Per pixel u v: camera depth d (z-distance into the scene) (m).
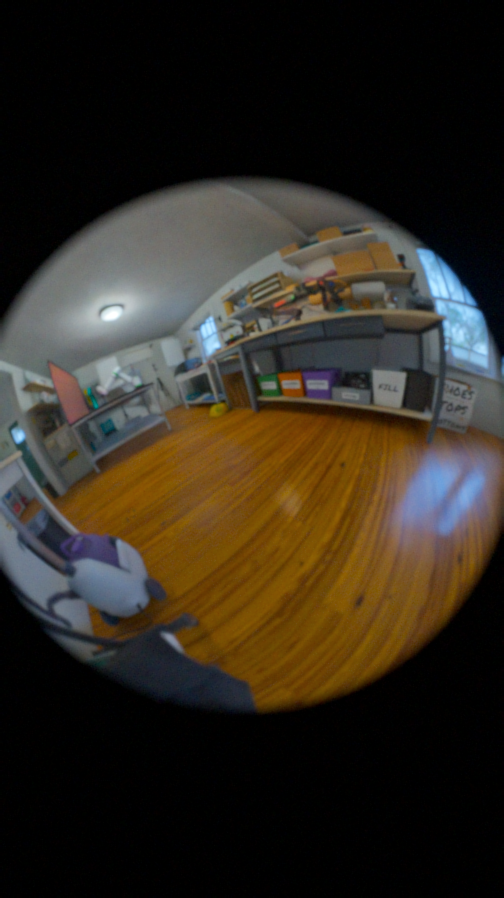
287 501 0.665
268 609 0.294
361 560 0.332
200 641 0.207
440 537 0.201
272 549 0.484
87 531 0.657
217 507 0.733
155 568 0.464
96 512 0.836
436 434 0.612
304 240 0.568
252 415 1.808
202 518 0.687
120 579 0.266
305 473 0.788
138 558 0.446
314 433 1.119
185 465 1.169
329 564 0.369
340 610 0.222
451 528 0.184
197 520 0.681
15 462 0.235
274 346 1.296
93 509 0.874
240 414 1.953
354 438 0.924
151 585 0.331
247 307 1.517
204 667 0.076
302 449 0.984
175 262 0.831
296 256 0.752
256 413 1.839
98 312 1.007
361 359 1.207
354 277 0.580
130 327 1.970
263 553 0.479
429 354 0.590
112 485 1.159
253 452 1.101
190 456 1.282
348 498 0.568
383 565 0.276
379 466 0.644
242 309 1.563
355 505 0.525
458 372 0.389
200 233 0.480
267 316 1.674
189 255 0.783
